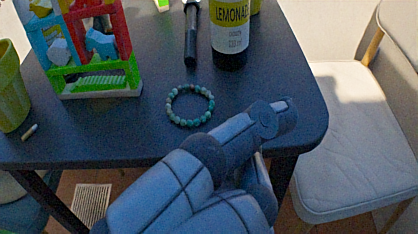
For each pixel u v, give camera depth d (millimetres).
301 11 706
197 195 80
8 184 531
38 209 507
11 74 264
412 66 478
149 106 305
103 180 1087
